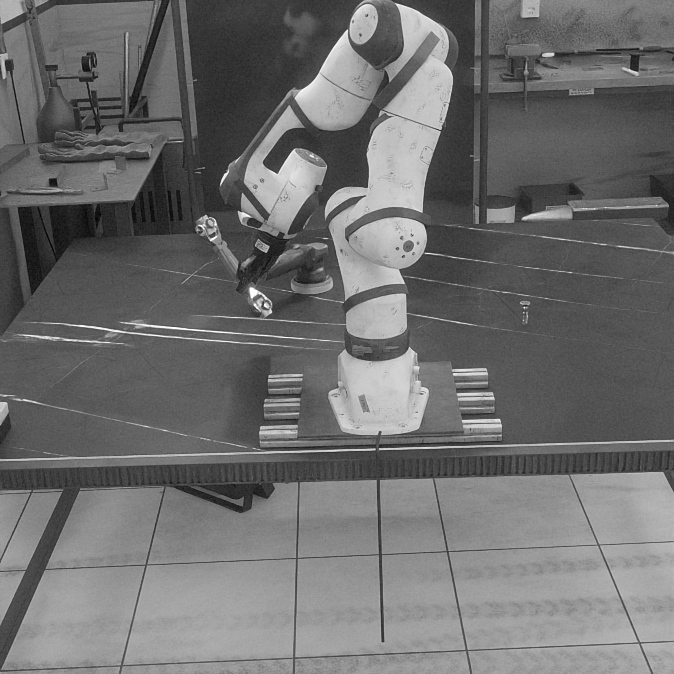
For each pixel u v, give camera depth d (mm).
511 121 5109
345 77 1964
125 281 2815
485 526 3073
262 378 2244
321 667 2560
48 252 4542
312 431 1946
